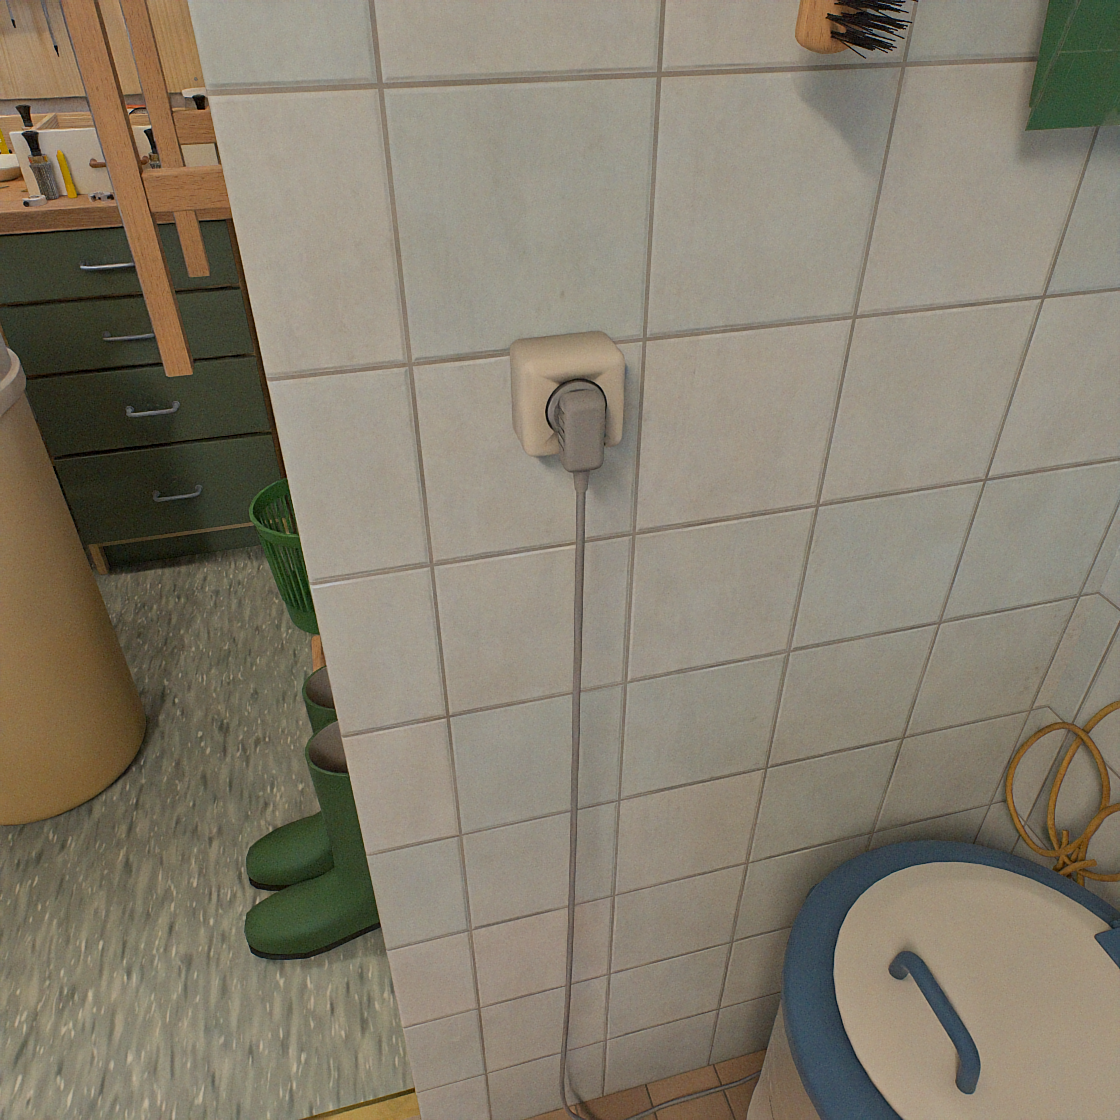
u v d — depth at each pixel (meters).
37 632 1.392
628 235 0.538
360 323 0.526
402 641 0.669
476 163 0.492
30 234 1.712
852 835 0.991
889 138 0.546
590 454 0.539
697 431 0.631
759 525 0.696
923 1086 0.647
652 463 0.637
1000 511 0.758
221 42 0.431
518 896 0.892
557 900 0.914
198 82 2.126
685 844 0.917
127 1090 1.211
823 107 0.525
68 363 1.862
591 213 0.524
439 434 0.580
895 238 0.586
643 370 0.592
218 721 1.774
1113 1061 0.659
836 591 0.761
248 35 0.432
